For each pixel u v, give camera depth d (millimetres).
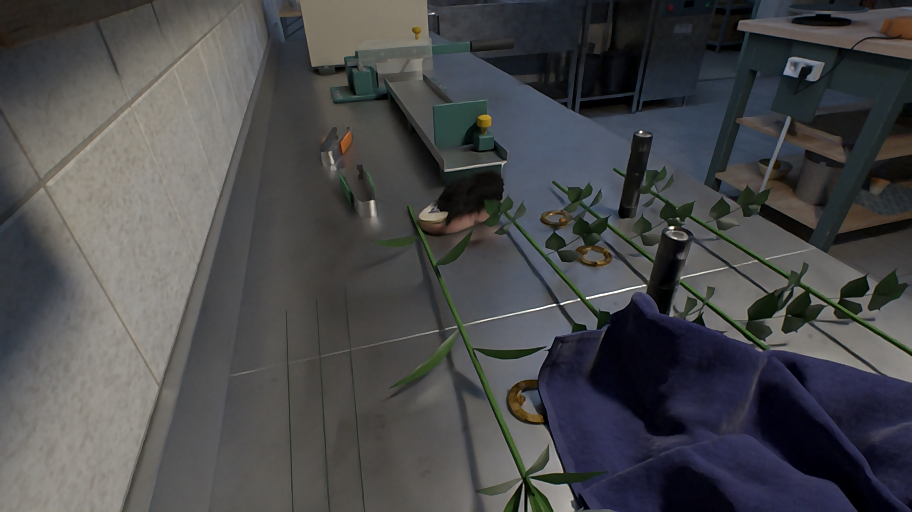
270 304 508
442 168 723
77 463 213
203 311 383
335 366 429
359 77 1165
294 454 355
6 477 173
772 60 2084
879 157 1900
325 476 339
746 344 341
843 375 334
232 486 335
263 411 389
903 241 2189
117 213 295
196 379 341
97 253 263
